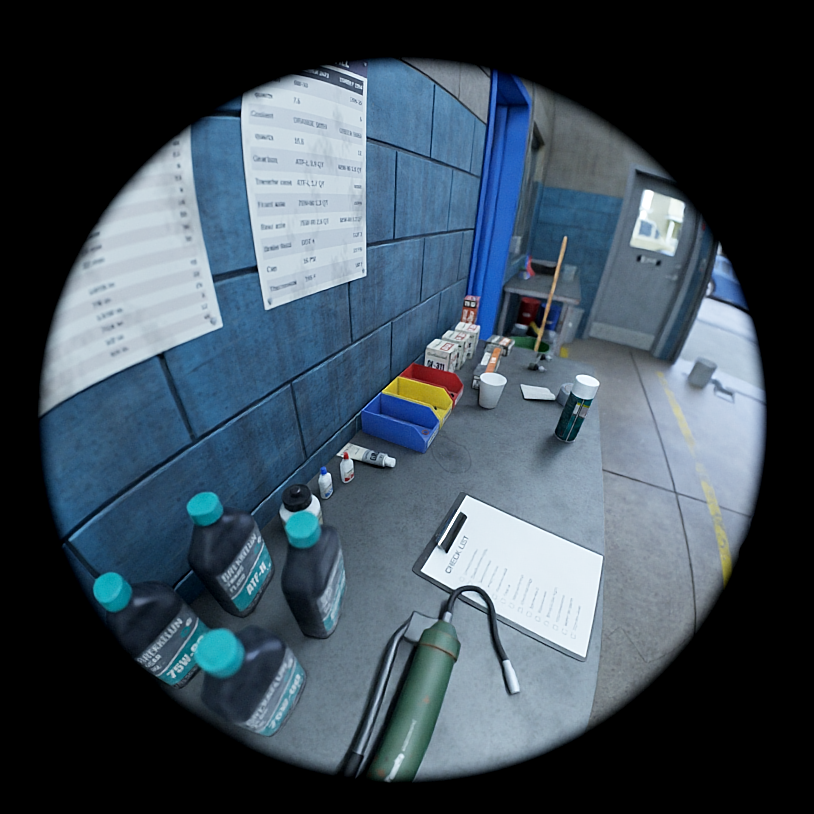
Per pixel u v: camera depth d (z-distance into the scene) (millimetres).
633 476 2011
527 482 748
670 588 1361
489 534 623
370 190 611
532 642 462
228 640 255
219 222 360
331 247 563
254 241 415
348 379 761
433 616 495
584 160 3040
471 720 375
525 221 3156
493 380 1010
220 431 465
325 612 410
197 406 416
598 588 530
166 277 324
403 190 724
